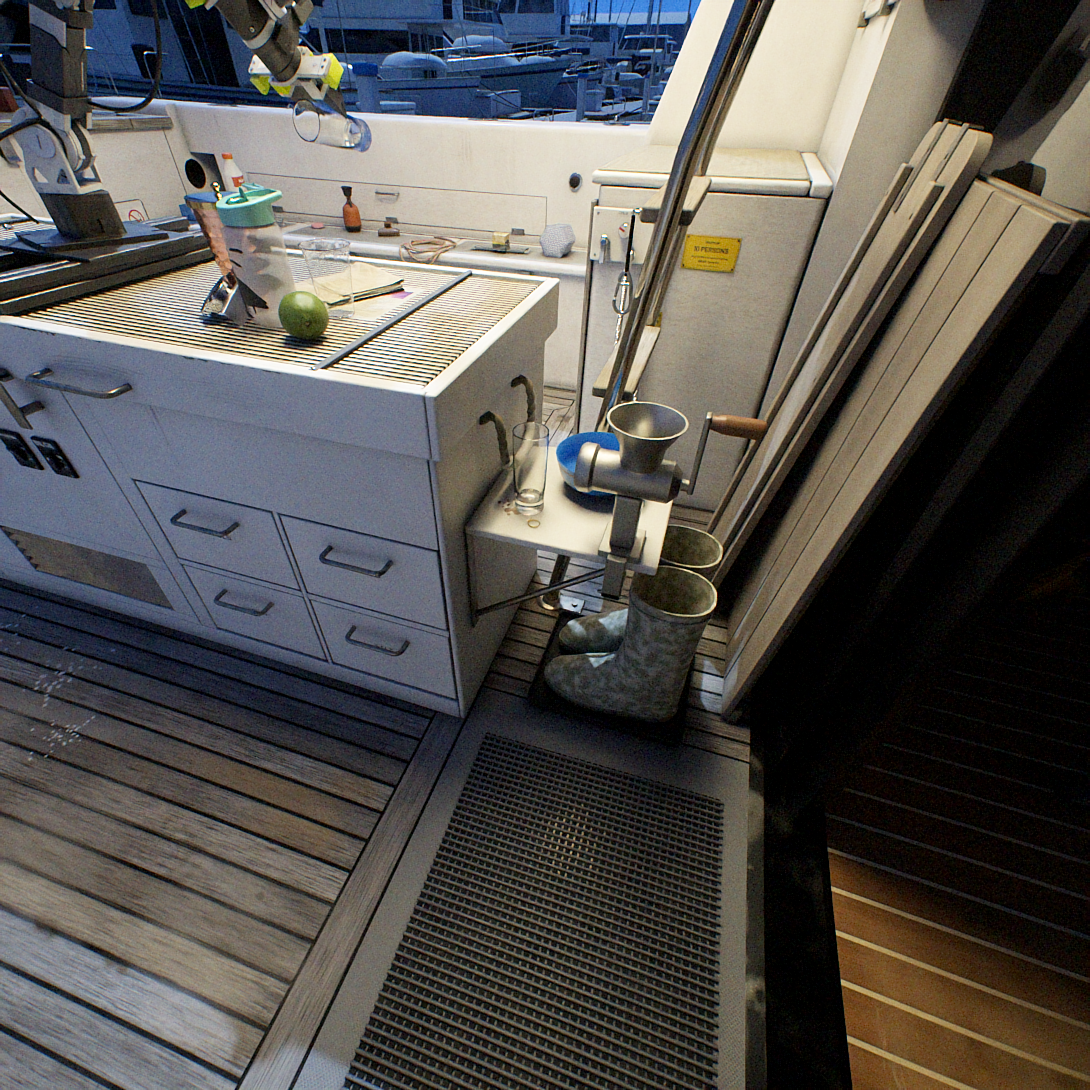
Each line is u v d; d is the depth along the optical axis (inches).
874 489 28.06
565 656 45.10
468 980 30.89
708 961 31.92
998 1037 30.00
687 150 27.87
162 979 31.08
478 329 31.31
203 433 31.60
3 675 46.16
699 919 33.41
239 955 31.86
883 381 30.89
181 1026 29.63
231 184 88.09
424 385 25.56
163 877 34.83
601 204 48.81
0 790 38.96
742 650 43.59
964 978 31.82
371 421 26.18
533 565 55.05
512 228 87.76
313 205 95.64
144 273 36.80
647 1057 28.77
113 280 35.11
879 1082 28.53
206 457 32.90
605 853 36.10
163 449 33.70
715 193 45.77
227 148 94.30
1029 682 47.34
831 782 33.20
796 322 49.58
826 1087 28.14
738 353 53.06
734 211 46.06
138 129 88.39
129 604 49.59
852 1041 29.63
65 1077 28.26
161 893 34.18
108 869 35.19
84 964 31.62
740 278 49.00
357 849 36.14
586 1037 29.32
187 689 45.27
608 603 53.52
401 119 83.56
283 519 34.46
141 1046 29.08
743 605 47.45
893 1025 30.17
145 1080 28.16
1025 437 21.06
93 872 35.07
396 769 40.35
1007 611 52.16
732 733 43.04
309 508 32.90
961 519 23.77
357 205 93.24
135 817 37.56
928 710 44.98
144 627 50.23
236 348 28.57
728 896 34.45
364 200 92.35
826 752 34.26
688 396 57.32
